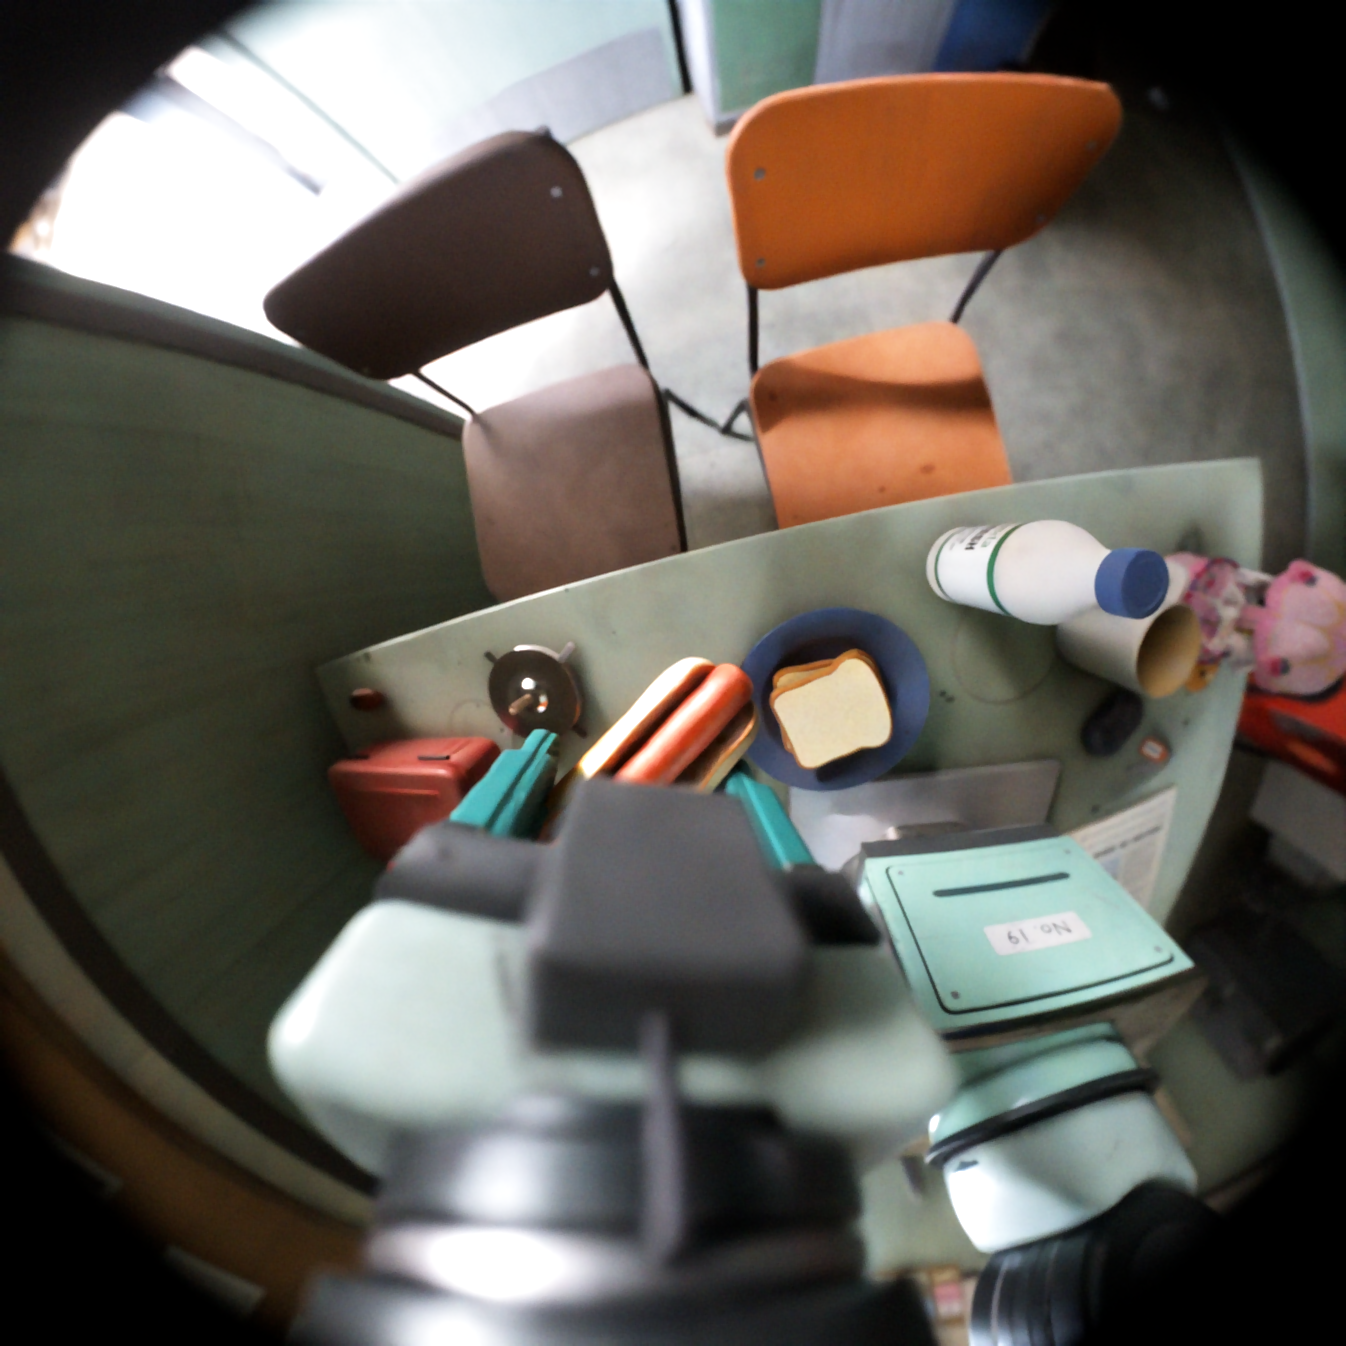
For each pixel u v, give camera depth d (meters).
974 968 0.182
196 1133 0.151
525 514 0.638
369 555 0.598
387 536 0.641
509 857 0.067
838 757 0.339
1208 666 0.261
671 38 0.430
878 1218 0.913
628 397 0.554
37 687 0.157
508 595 0.689
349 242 0.214
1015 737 0.336
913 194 0.219
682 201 0.745
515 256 0.285
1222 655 0.219
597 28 0.379
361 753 0.427
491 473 0.624
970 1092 0.147
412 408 0.718
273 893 0.349
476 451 0.616
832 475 0.544
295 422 0.458
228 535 0.365
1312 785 0.603
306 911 0.379
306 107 0.332
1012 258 0.643
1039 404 0.759
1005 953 0.184
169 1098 0.149
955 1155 0.134
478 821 0.087
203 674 0.326
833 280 0.765
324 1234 0.182
